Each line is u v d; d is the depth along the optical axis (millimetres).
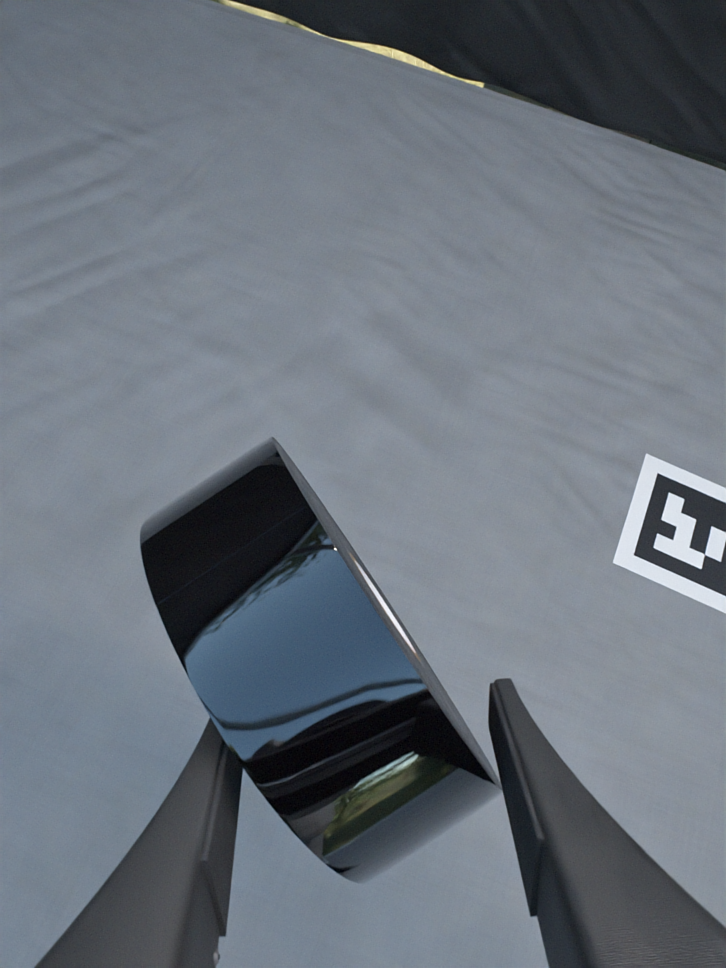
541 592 450
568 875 111
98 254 532
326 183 582
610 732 417
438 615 438
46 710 395
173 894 112
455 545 458
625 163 625
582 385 520
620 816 398
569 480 486
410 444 487
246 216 560
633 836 394
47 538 437
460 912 371
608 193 607
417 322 531
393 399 500
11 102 592
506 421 501
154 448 469
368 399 499
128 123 593
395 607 438
